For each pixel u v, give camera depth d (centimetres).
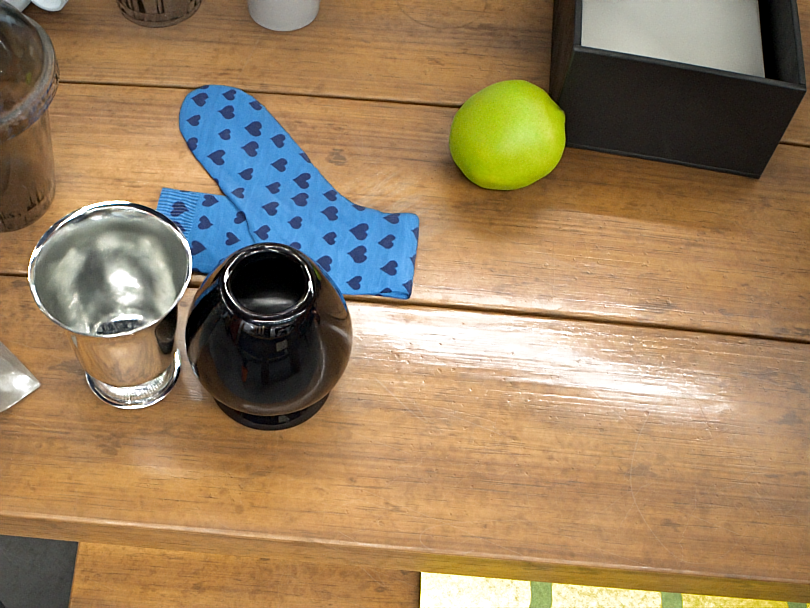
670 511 64.1
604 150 73.6
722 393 67.0
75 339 60.0
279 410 61.7
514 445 65.8
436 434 66.2
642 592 92.8
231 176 73.2
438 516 64.2
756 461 65.3
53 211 72.7
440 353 68.2
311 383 60.6
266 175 73.2
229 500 64.8
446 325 69.0
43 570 142.9
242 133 74.5
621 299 69.6
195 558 95.4
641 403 66.8
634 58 65.8
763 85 65.3
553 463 65.4
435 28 78.4
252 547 65.5
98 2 79.8
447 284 70.1
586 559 63.1
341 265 70.1
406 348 68.4
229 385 60.6
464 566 65.0
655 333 68.6
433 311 69.3
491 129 67.6
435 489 64.9
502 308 69.5
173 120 75.4
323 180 72.9
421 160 73.8
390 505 64.5
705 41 71.2
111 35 78.5
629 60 65.9
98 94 76.4
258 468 65.5
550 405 66.8
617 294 69.7
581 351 68.2
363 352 68.3
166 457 65.9
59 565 143.1
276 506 64.6
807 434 65.9
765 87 65.5
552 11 79.0
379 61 77.2
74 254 61.4
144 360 61.7
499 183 69.5
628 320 69.1
